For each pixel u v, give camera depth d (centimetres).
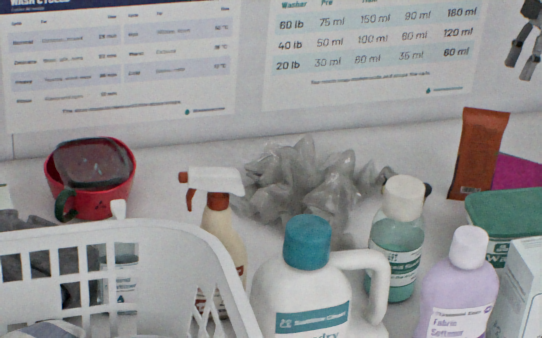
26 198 234.2
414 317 218.6
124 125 243.0
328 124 254.2
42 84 233.1
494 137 229.8
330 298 188.6
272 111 249.0
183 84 240.2
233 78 242.0
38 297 191.3
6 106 234.3
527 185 244.4
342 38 242.0
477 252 191.0
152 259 191.4
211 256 183.5
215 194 200.2
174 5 229.2
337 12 238.1
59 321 188.3
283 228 232.9
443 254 230.6
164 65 236.6
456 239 191.2
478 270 194.1
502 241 218.0
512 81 258.1
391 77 250.4
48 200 234.2
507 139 256.7
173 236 188.2
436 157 251.0
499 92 259.1
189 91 241.5
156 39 232.7
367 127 256.6
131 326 212.7
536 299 200.0
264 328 190.8
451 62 251.5
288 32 238.4
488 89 258.0
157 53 234.6
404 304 220.7
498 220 218.9
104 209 228.0
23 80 231.7
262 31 237.0
